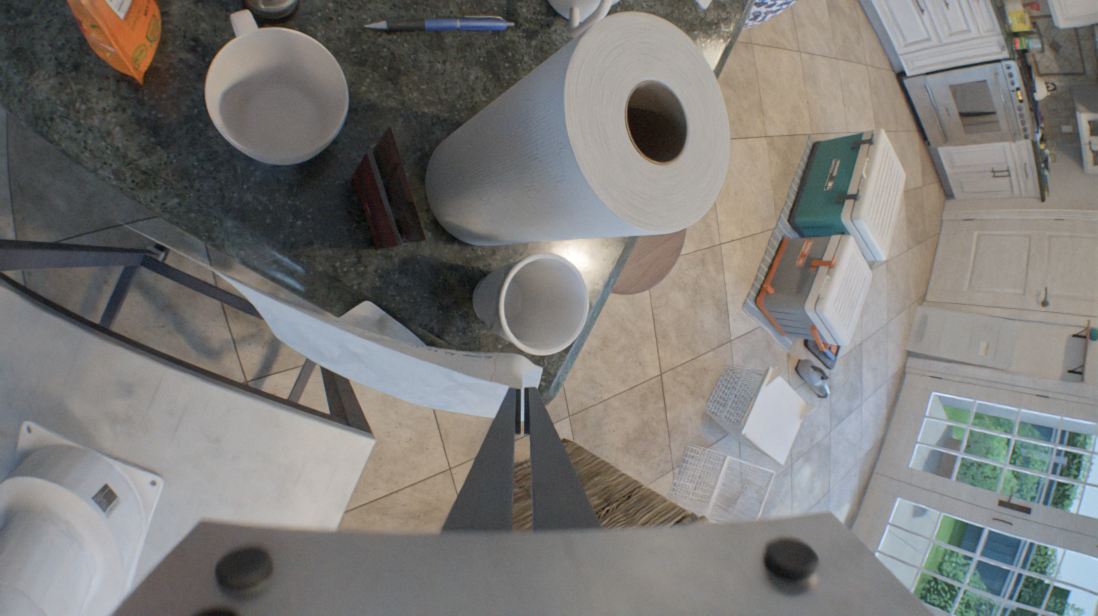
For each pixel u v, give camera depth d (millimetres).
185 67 284
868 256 2061
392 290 377
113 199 890
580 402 1611
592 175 196
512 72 417
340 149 347
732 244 1978
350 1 338
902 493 2812
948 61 2494
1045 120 2711
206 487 339
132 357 307
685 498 1952
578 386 1601
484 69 403
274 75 298
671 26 214
